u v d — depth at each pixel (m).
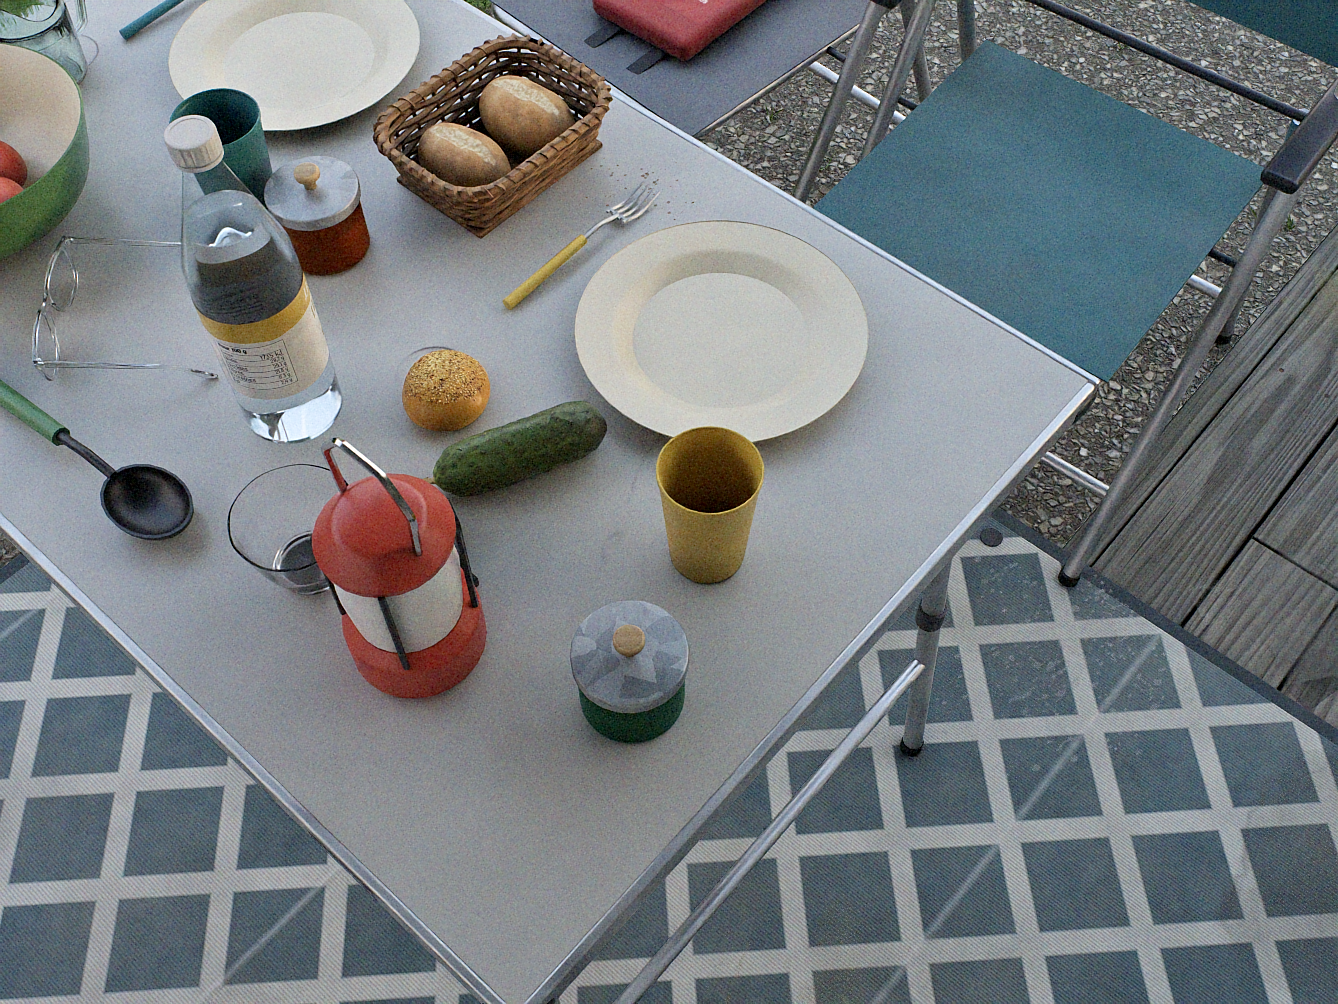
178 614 1.025
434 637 0.938
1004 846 1.652
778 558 1.050
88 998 1.557
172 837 1.662
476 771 0.954
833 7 1.841
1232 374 2.062
